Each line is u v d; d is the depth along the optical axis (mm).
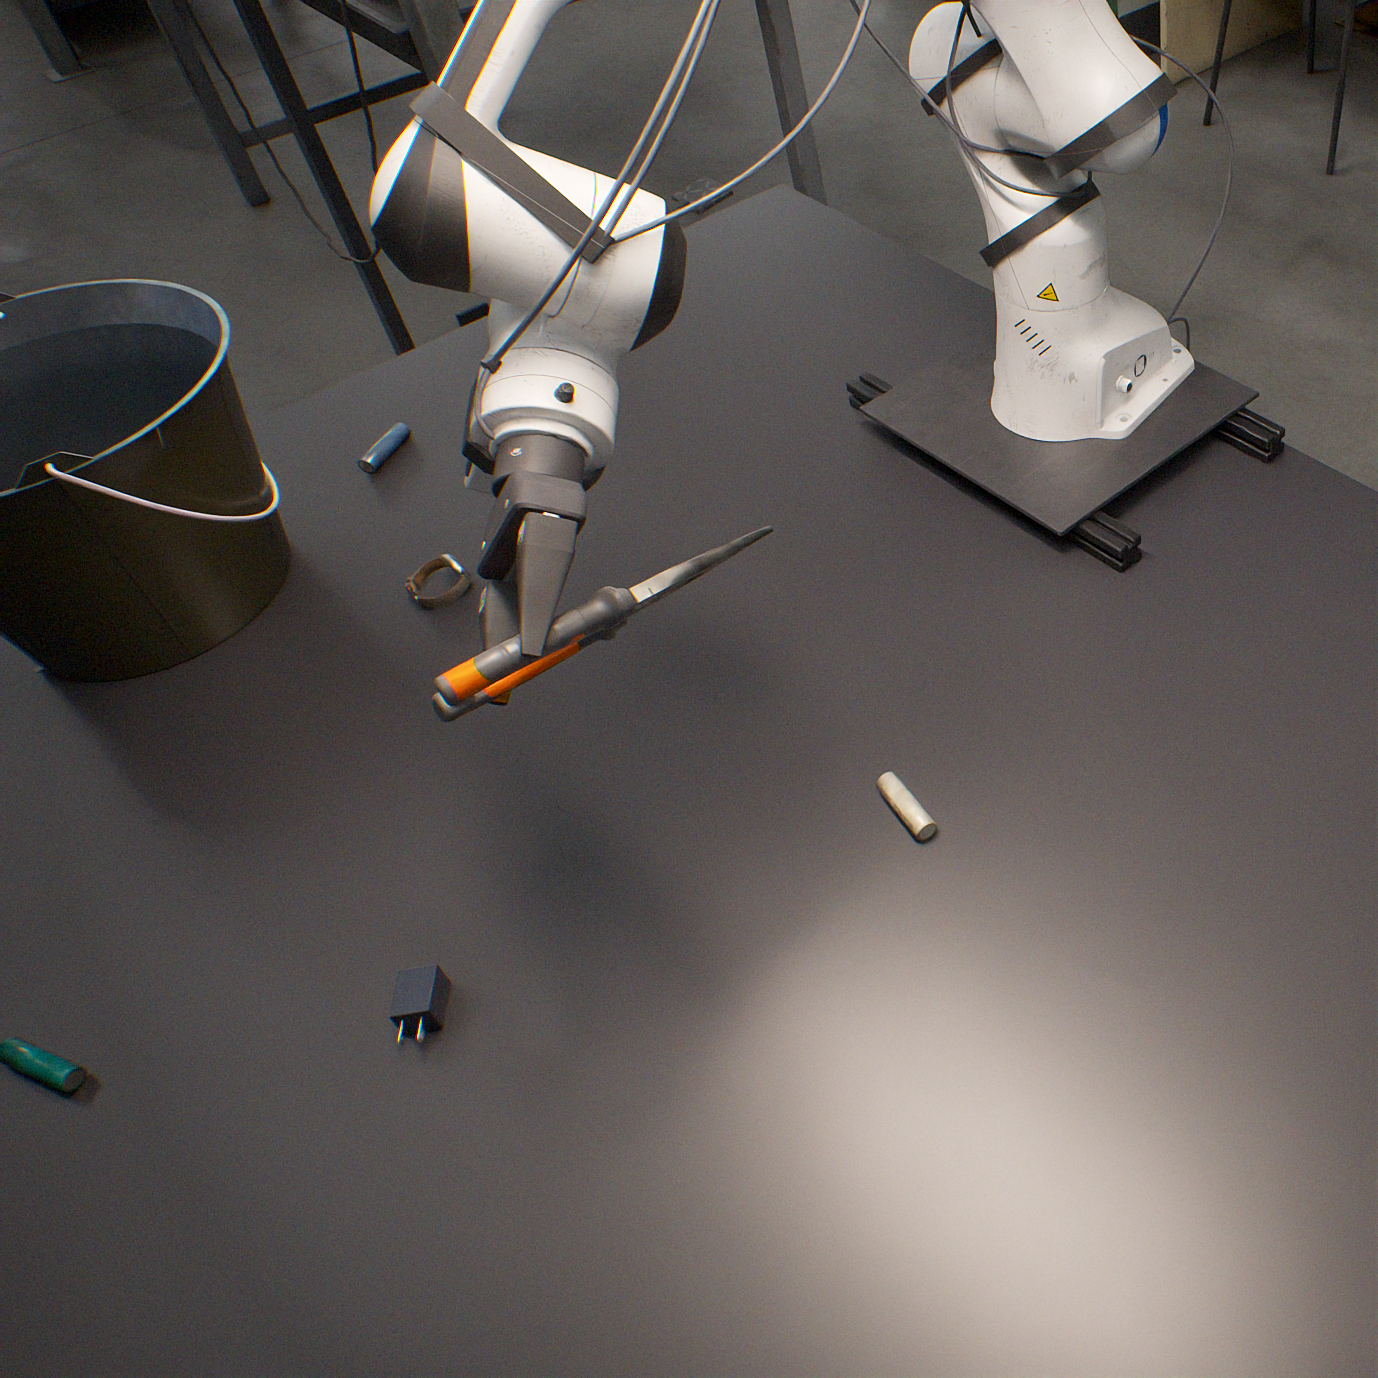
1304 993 956
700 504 1328
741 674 1167
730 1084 902
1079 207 1212
